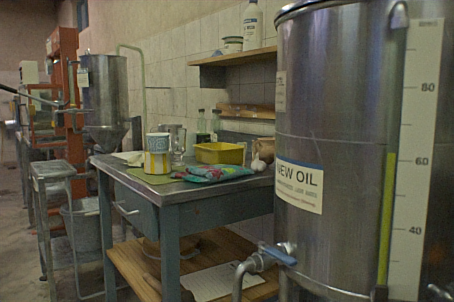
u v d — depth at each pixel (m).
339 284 0.675
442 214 0.612
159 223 1.056
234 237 1.786
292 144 0.728
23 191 3.471
